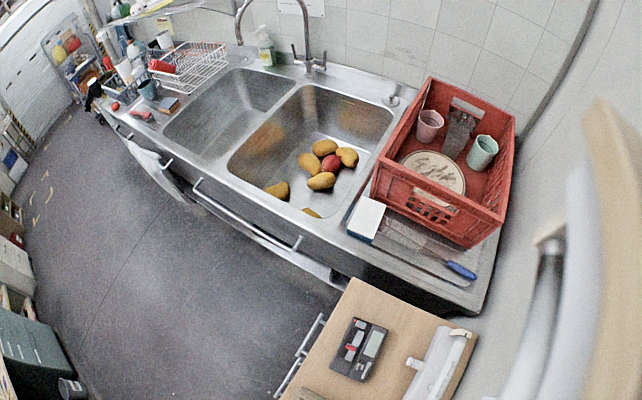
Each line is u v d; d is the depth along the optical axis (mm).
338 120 1004
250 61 1020
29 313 900
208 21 953
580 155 347
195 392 1042
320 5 697
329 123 1044
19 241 1284
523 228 528
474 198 642
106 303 1256
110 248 1482
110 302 1265
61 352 857
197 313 1300
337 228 614
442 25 574
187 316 1285
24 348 454
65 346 978
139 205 1683
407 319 514
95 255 1440
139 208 1669
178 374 1087
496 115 635
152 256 1472
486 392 324
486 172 687
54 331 1012
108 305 1251
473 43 566
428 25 597
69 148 2164
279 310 1335
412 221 628
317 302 1361
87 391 829
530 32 431
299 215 632
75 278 1313
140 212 1650
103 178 1845
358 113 923
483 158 634
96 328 1140
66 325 1081
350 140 1062
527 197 566
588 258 71
